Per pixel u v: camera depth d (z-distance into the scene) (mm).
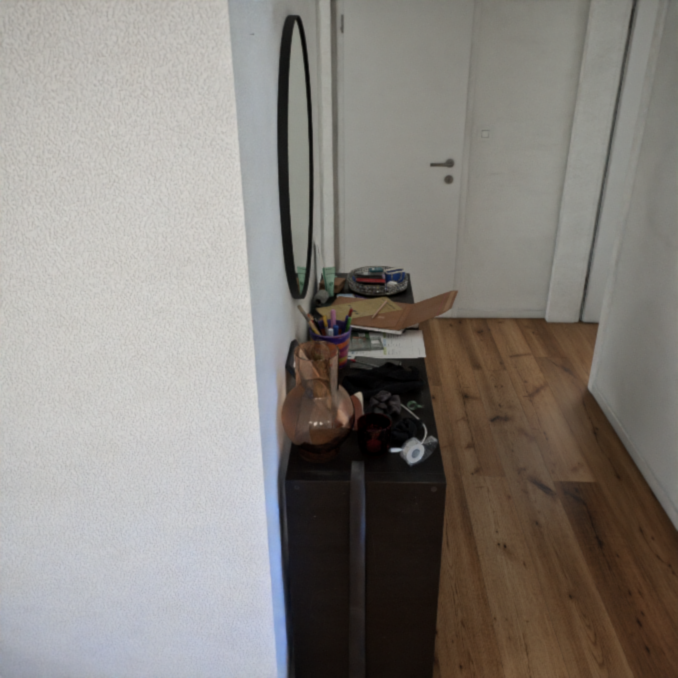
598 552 2408
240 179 1105
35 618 1575
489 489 2733
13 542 1474
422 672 1845
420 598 1724
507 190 3975
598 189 3882
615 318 3156
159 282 1191
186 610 1548
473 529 2519
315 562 1683
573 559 2377
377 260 4167
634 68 3579
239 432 1326
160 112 1063
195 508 1415
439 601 2208
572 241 4017
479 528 2523
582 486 2748
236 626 1566
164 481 1387
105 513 1429
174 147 1086
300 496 1593
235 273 1178
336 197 4029
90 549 1476
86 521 1441
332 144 3874
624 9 3472
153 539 1457
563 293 4165
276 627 1608
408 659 1824
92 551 1478
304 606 1751
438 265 4168
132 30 1012
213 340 1238
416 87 3716
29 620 1578
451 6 3537
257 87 1267
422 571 1684
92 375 1280
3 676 1666
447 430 3131
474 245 4131
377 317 2383
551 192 3972
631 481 2777
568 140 3839
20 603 1555
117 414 1318
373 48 3638
